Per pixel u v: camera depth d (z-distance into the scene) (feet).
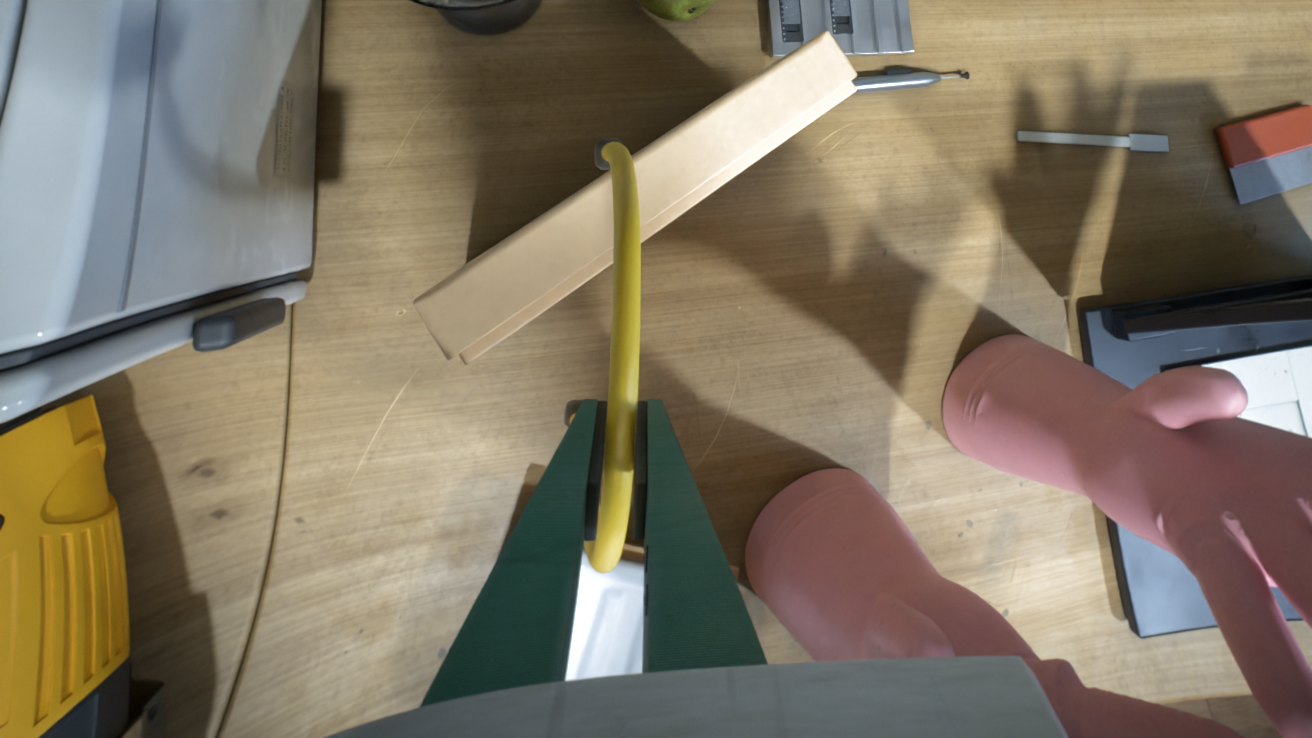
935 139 1.909
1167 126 2.080
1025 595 1.703
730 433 1.638
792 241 1.764
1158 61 2.122
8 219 0.769
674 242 1.701
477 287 0.995
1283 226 2.097
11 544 1.253
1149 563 1.741
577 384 1.589
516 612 0.341
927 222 1.854
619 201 0.607
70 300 0.771
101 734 1.260
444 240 1.593
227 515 1.404
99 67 0.813
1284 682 0.910
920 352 1.776
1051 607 1.711
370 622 1.417
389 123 1.620
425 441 1.498
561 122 1.703
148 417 1.410
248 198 1.185
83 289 0.783
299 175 1.440
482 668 0.314
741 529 1.597
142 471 1.395
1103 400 1.414
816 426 1.683
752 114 1.135
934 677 0.257
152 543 1.381
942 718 0.245
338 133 1.591
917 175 1.876
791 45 1.858
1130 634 1.741
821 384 1.706
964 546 1.696
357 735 0.238
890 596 1.152
